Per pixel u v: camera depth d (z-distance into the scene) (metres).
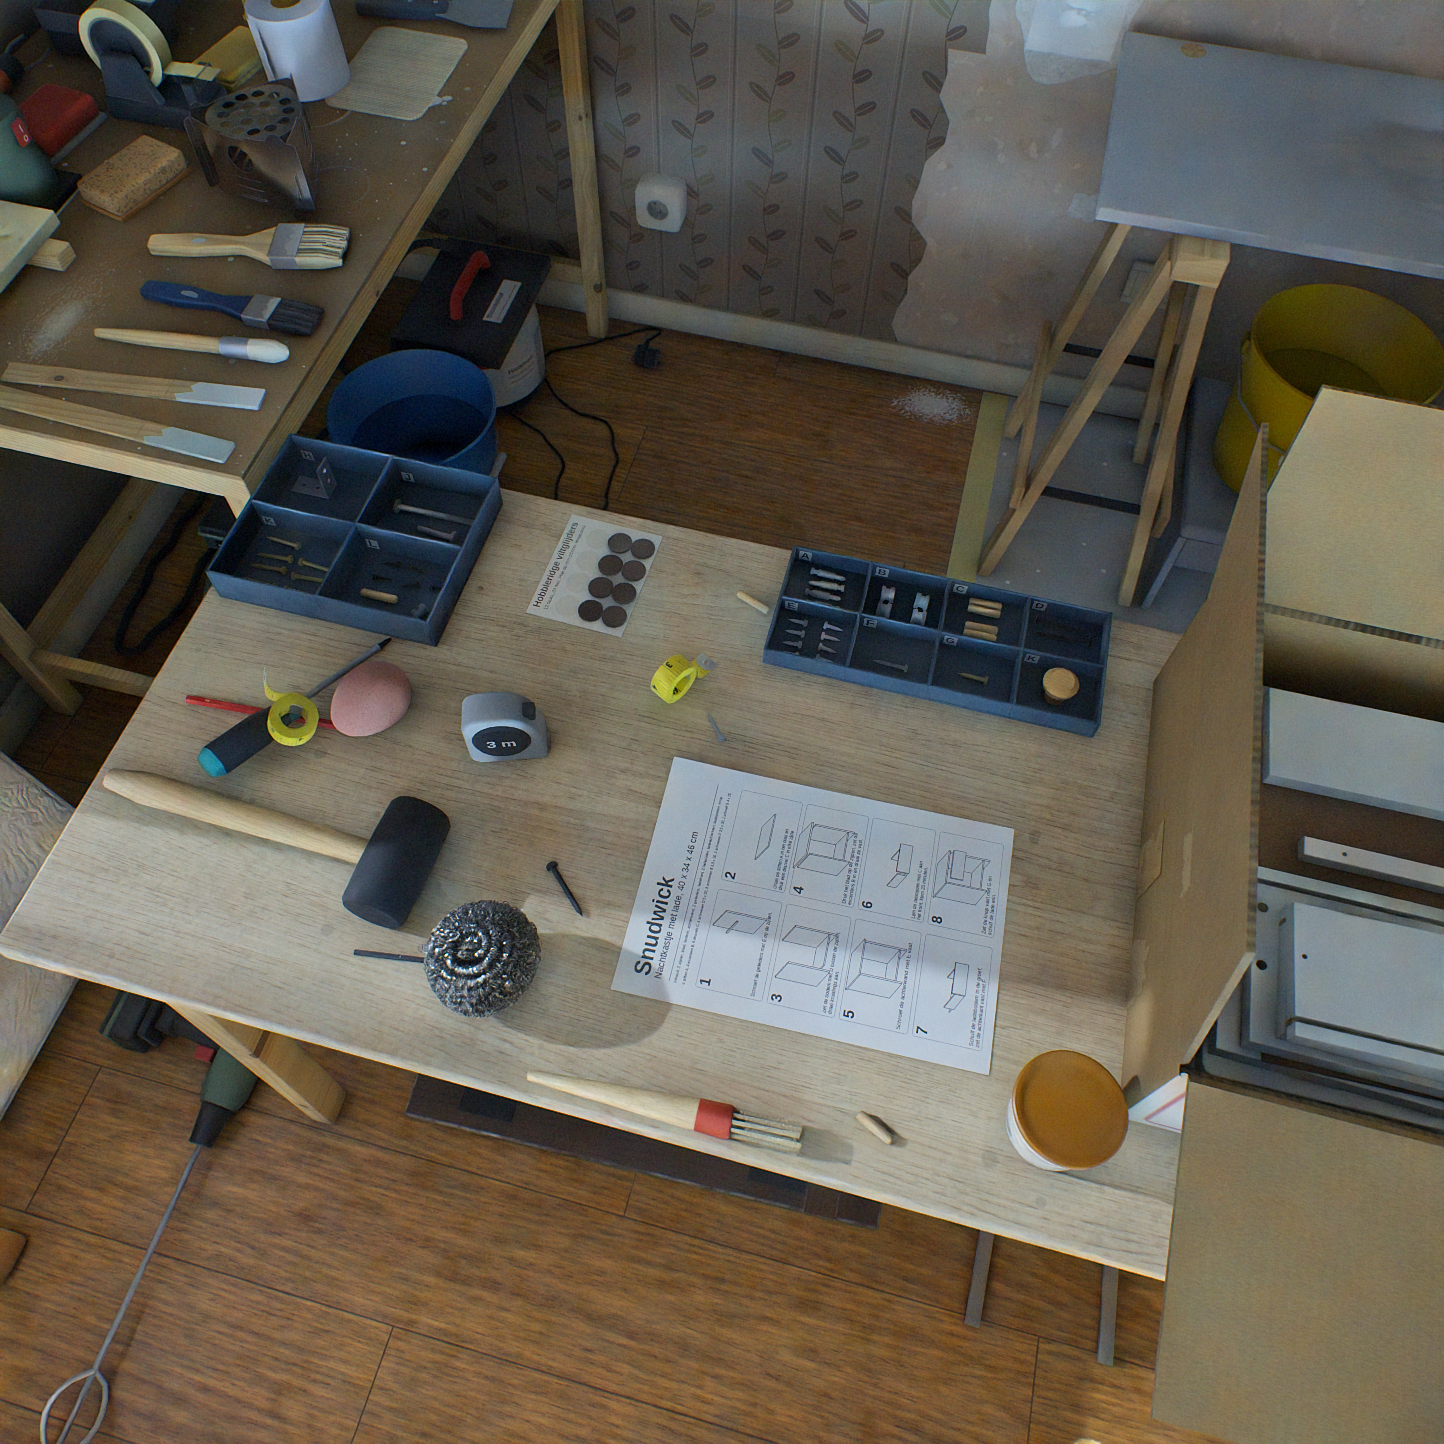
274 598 1.083
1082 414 1.704
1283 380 1.663
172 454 1.186
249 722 0.994
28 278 1.318
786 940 0.941
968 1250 1.503
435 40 1.566
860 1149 0.861
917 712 1.054
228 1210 1.515
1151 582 1.983
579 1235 1.505
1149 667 1.082
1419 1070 0.784
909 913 0.954
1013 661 1.078
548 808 0.999
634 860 0.976
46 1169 1.537
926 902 0.959
